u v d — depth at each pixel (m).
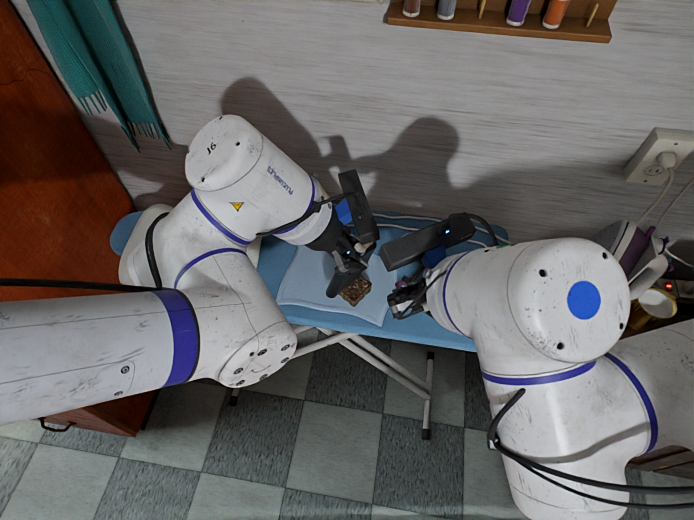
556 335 0.335
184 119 1.039
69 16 0.795
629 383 0.393
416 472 1.552
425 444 1.602
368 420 1.646
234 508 1.493
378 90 0.888
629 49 0.748
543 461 0.382
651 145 0.858
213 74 0.922
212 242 0.541
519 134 0.920
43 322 0.353
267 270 0.997
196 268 0.519
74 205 1.082
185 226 0.545
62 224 1.052
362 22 0.781
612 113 0.848
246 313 0.484
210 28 0.839
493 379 0.404
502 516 1.482
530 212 1.105
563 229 1.137
